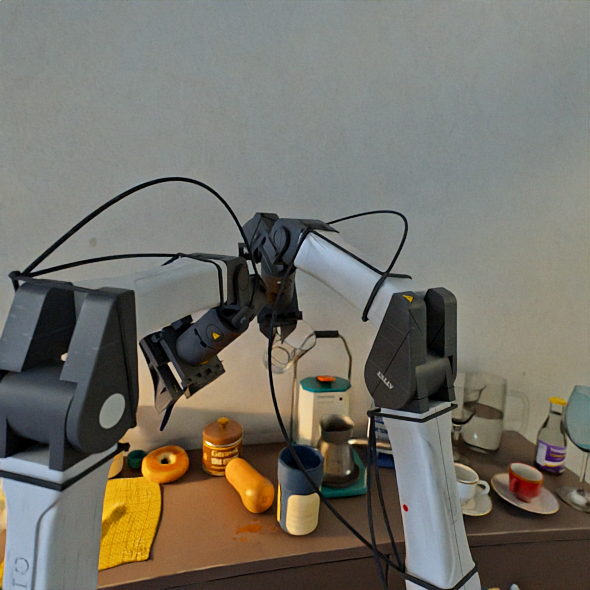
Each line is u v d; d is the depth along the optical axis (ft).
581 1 3.111
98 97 2.589
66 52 2.519
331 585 2.378
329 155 2.943
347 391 3.038
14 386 1.084
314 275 1.833
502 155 3.222
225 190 2.841
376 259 3.177
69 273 2.746
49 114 2.558
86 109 2.589
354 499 2.704
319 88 2.841
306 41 2.769
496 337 3.547
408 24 2.886
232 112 2.755
